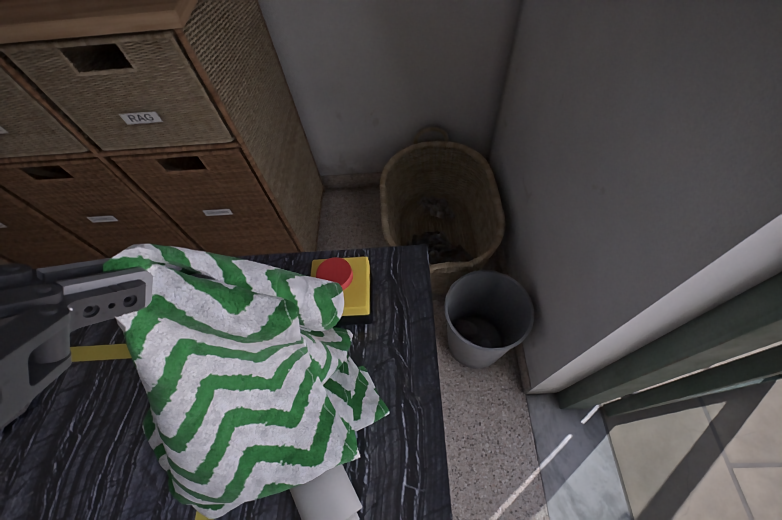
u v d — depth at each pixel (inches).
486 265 49.90
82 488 14.70
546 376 33.91
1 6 21.89
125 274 6.82
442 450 14.47
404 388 15.79
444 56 40.48
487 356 36.04
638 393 32.96
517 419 39.84
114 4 20.93
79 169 32.80
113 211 38.22
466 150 48.19
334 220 55.81
